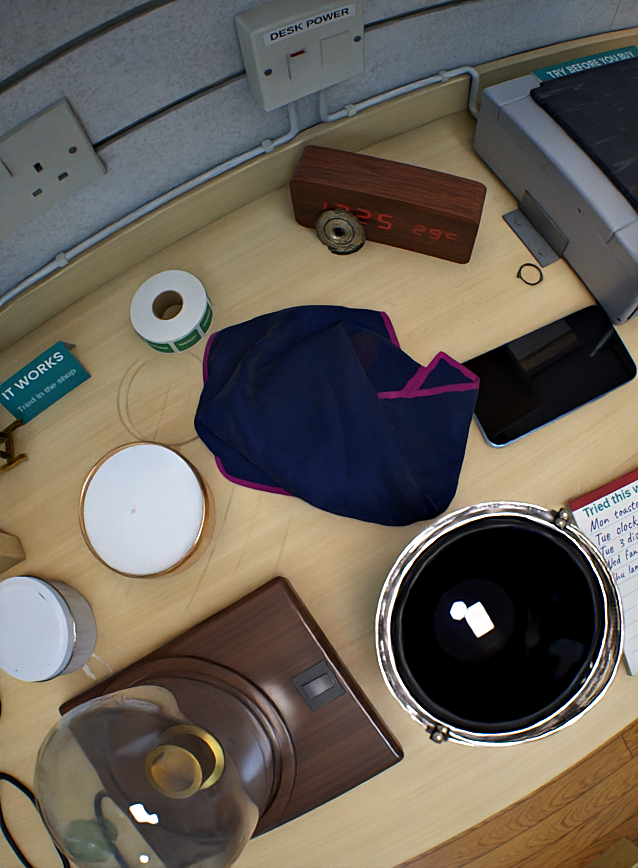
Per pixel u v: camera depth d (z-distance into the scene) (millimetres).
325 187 455
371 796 407
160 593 453
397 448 444
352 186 450
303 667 407
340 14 350
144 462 453
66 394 496
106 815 408
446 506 445
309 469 444
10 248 427
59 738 426
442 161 534
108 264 498
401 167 453
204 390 475
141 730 399
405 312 497
